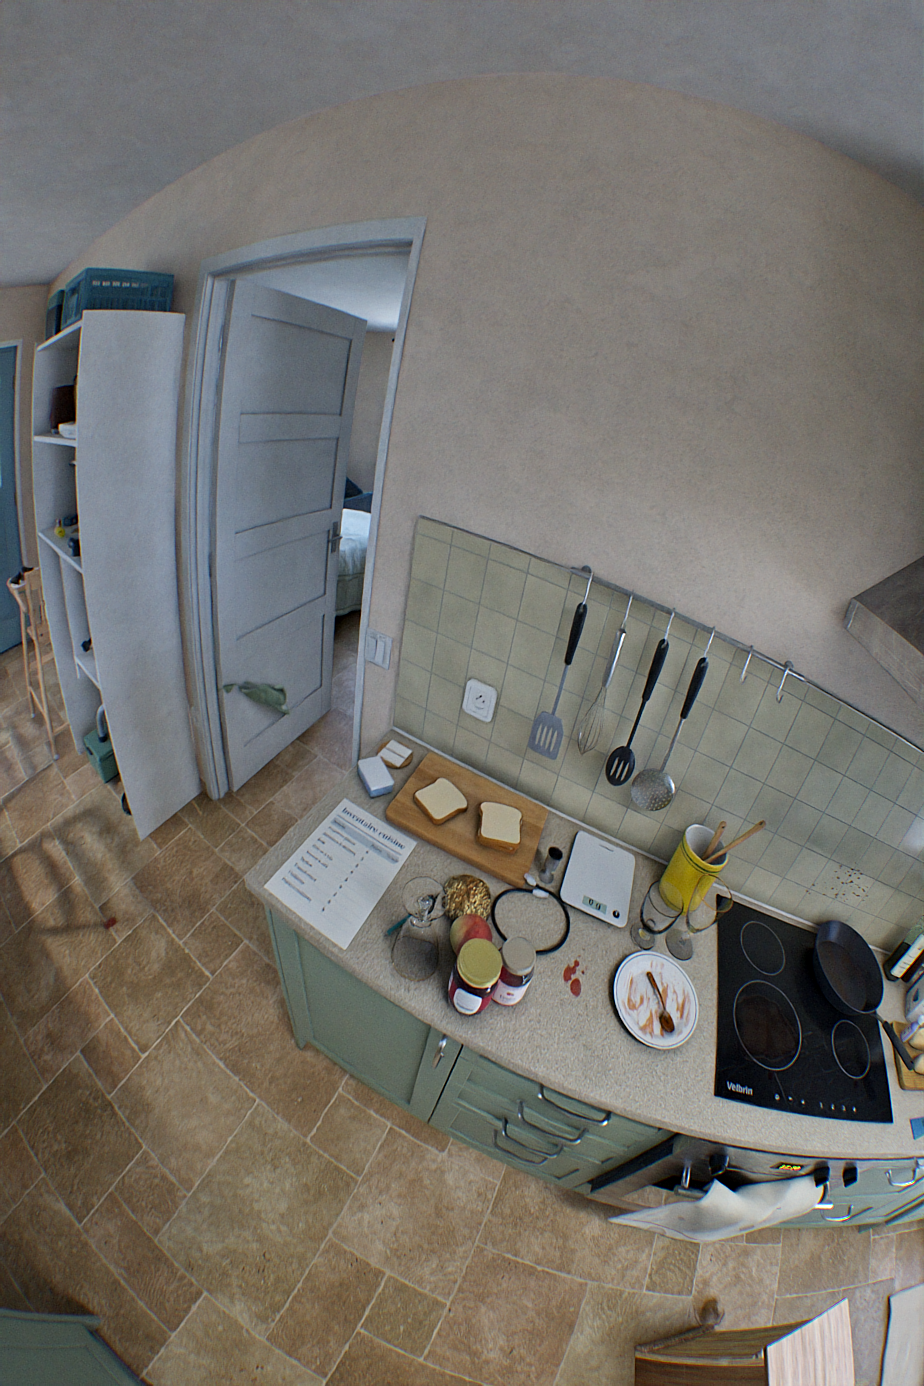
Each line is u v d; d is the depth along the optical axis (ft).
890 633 1.762
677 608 2.924
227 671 5.989
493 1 1.101
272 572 6.415
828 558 2.345
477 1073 2.551
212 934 4.819
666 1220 2.106
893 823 2.549
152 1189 2.142
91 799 5.565
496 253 2.528
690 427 2.490
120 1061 3.027
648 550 2.881
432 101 2.113
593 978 2.597
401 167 2.447
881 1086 1.722
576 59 1.532
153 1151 2.469
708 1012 2.434
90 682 6.122
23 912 3.581
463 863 3.186
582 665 3.318
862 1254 1.669
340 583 11.607
